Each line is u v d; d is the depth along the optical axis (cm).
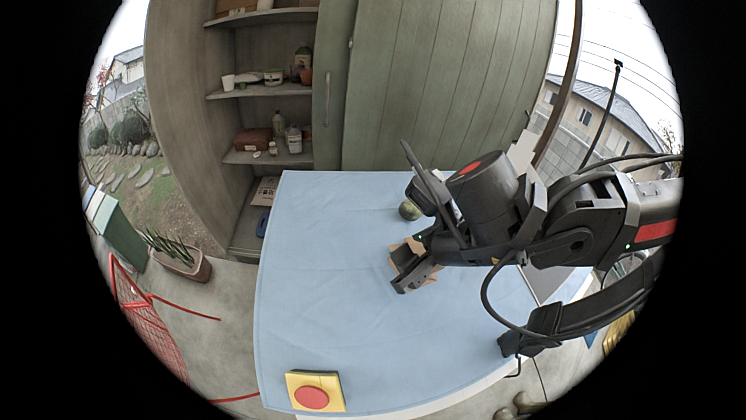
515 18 40.4
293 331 17.8
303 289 24.9
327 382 9.4
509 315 21.6
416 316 23.5
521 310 21.9
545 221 10.5
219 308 50.9
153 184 120.6
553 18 39.2
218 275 67.8
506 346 14.4
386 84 48.7
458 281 29.8
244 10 54.3
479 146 70.0
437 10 38.2
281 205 39.7
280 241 31.9
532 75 54.8
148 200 99.1
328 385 9.0
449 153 68.3
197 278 53.1
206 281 59.3
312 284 26.1
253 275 78.3
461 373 12.8
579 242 7.8
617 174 6.7
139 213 77.4
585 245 6.4
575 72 44.7
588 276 23.2
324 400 6.0
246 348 38.4
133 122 129.9
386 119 54.8
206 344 25.7
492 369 11.9
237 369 23.3
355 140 56.8
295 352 14.6
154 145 159.0
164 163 158.4
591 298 6.9
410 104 53.7
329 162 62.9
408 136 60.1
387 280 29.3
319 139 57.2
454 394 9.0
